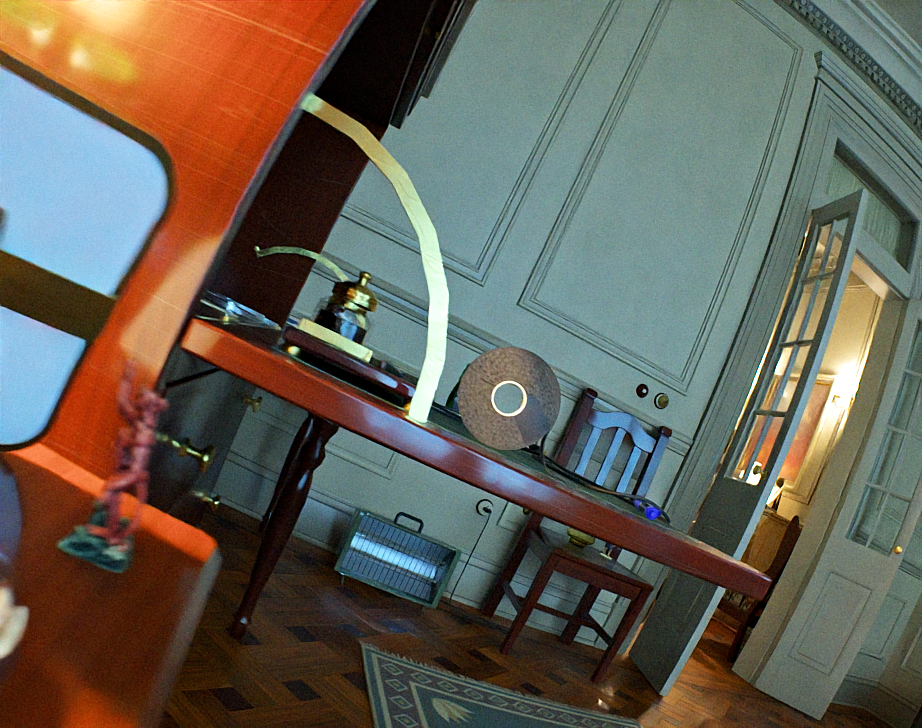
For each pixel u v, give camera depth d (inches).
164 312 14.36
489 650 89.26
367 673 64.16
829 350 224.72
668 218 112.99
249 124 14.51
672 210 113.10
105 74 13.40
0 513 6.46
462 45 102.27
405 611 90.34
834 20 118.44
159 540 8.89
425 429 16.14
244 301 49.40
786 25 118.27
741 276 117.41
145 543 8.49
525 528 105.12
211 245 14.53
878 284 133.87
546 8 105.22
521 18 104.29
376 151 16.41
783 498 216.46
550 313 108.48
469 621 98.84
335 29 14.79
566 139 107.61
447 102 102.44
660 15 110.26
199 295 14.76
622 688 94.92
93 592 6.31
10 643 3.88
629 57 109.51
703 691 109.09
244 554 81.16
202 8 13.87
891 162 126.45
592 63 107.17
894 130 124.90
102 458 14.16
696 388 116.35
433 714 61.15
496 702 70.87
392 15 31.97
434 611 96.23
